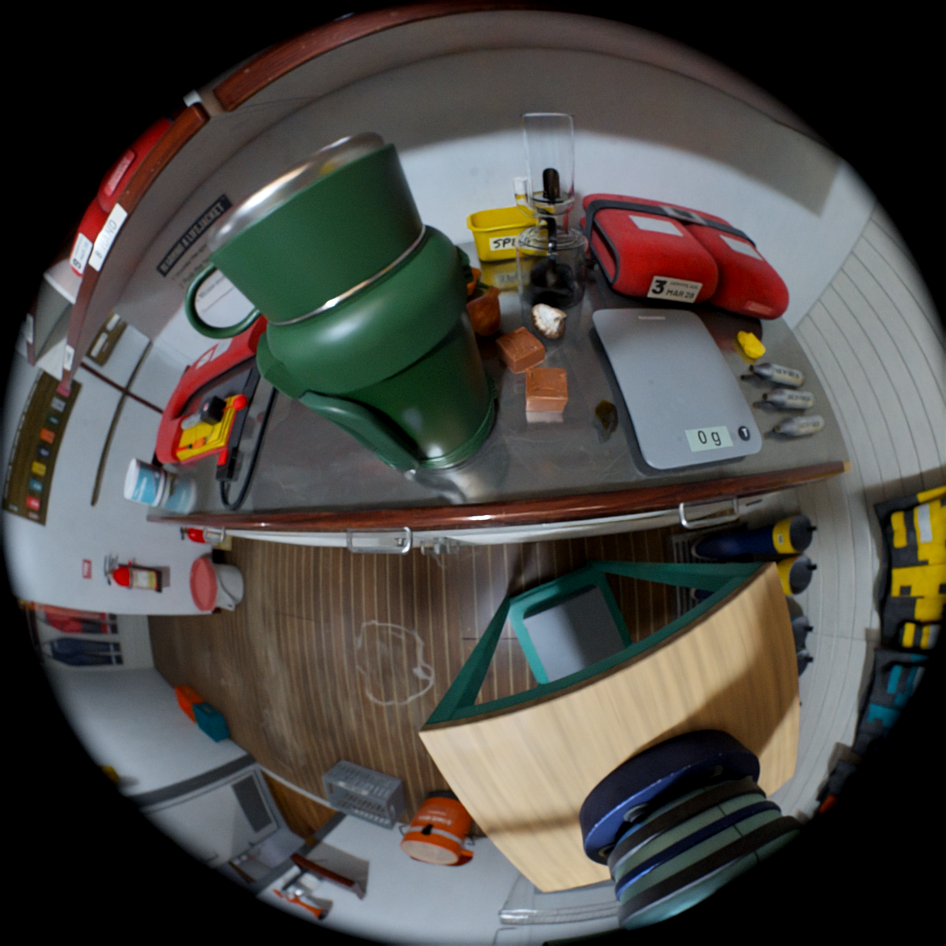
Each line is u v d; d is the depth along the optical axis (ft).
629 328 0.912
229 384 1.386
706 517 3.141
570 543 3.413
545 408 0.906
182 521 1.055
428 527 0.846
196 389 1.500
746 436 0.704
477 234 1.076
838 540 1.201
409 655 3.285
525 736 0.525
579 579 2.820
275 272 0.227
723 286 0.770
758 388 0.803
